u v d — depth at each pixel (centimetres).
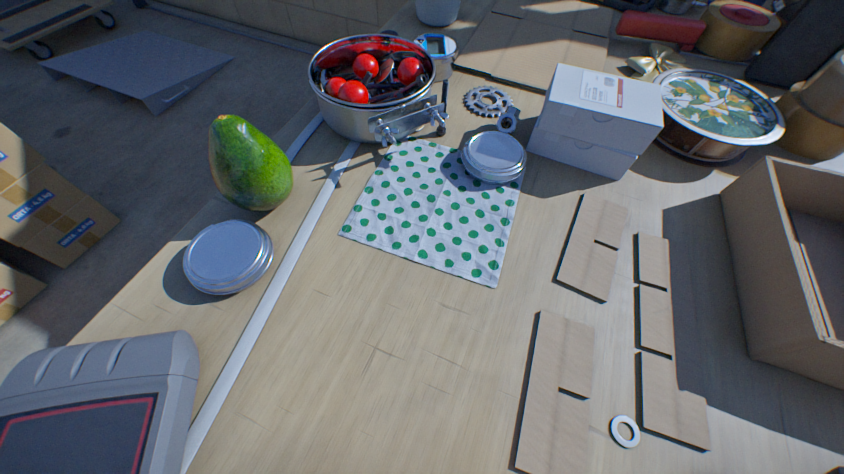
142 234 126.8
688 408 26.9
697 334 30.2
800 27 47.1
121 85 161.1
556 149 41.1
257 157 30.5
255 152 30.3
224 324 29.8
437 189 38.9
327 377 27.7
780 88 52.5
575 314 31.3
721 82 45.9
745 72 52.9
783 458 25.6
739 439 26.2
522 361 28.9
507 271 33.6
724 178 41.6
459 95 49.2
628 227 37.0
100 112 163.8
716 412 27.2
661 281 33.1
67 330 106.6
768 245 31.0
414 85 38.5
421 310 31.1
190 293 31.3
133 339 25.7
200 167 146.2
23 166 99.1
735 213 36.3
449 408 26.7
